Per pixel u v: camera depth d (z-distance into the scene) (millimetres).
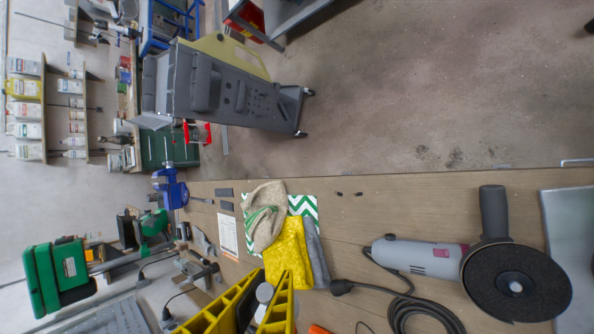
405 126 1079
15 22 1614
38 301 755
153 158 2286
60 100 1962
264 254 548
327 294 485
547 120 699
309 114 1504
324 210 472
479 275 233
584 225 198
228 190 743
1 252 1534
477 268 234
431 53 958
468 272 241
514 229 254
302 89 1384
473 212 287
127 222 1639
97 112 2262
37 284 762
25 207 1704
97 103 2262
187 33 2625
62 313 872
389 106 1125
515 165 786
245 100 1037
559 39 639
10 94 1513
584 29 589
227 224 777
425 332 341
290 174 1682
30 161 1752
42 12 1778
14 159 1650
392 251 325
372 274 404
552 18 642
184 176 3186
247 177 2089
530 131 741
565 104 655
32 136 1663
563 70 645
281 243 497
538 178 234
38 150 1698
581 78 614
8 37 1582
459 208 299
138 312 842
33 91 1645
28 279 739
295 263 452
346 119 1310
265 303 77
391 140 1135
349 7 1217
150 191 2749
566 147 667
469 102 878
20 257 1640
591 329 195
